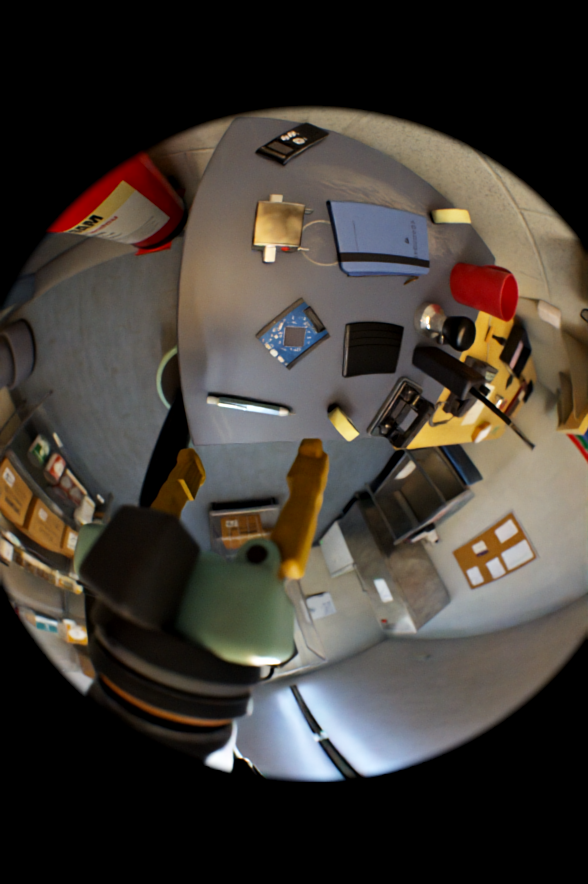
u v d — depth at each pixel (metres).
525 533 0.815
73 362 0.446
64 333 0.306
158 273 0.445
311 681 1.315
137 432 0.951
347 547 2.498
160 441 0.499
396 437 0.368
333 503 2.523
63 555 0.483
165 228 0.127
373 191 0.076
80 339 0.405
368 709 0.473
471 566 1.283
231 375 0.217
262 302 0.167
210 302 0.148
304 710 0.598
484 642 0.633
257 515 1.776
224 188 0.053
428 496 1.991
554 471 0.640
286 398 0.266
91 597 0.098
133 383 0.748
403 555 1.837
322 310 0.191
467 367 0.206
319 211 0.099
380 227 0.112
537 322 0.223
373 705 0.515
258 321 0.181
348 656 1.929
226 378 0.217
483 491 1.324
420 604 1.371
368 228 0.113
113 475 1.071
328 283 0.168
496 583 0.943
